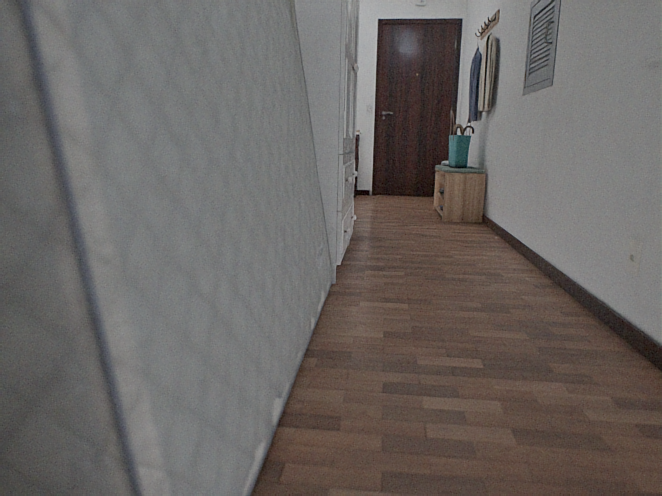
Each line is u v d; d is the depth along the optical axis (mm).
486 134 4732
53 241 551
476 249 3475
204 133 936
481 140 4969
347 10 2382
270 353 1203
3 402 595
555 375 1595
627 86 1977
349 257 3162
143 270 656
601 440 1247
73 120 551
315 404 1391
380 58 6503
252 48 1378
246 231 1125
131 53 692
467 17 6198
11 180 542
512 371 1617
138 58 711
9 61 518
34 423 596
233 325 970
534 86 3215
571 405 1413
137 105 692
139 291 640
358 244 3567
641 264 1817
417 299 2343
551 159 2849
